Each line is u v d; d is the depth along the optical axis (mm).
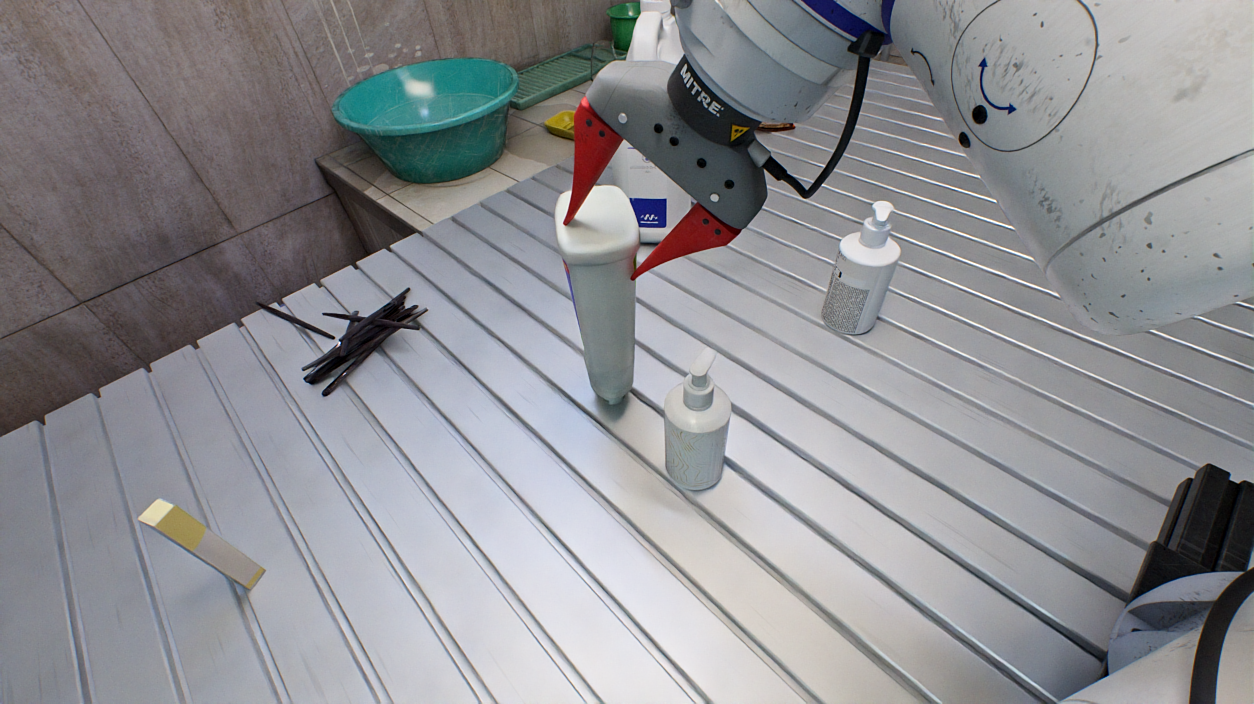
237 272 1226
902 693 399
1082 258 152
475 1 1322
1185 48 124
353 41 1174
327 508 547
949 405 576
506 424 604
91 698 450
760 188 333
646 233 804
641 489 534
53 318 1033
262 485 572
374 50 1212
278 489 567
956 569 458
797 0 216
